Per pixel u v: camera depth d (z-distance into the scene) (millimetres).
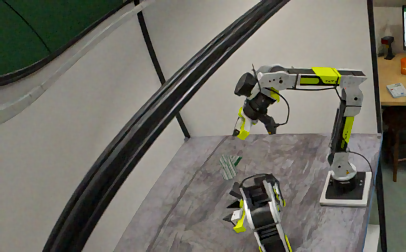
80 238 163
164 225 1337
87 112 1042
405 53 2504
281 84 946
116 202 1277
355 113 1119
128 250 1262
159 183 1523
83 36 889
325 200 1328
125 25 1132
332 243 1214
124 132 209
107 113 1163
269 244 834
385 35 2431
